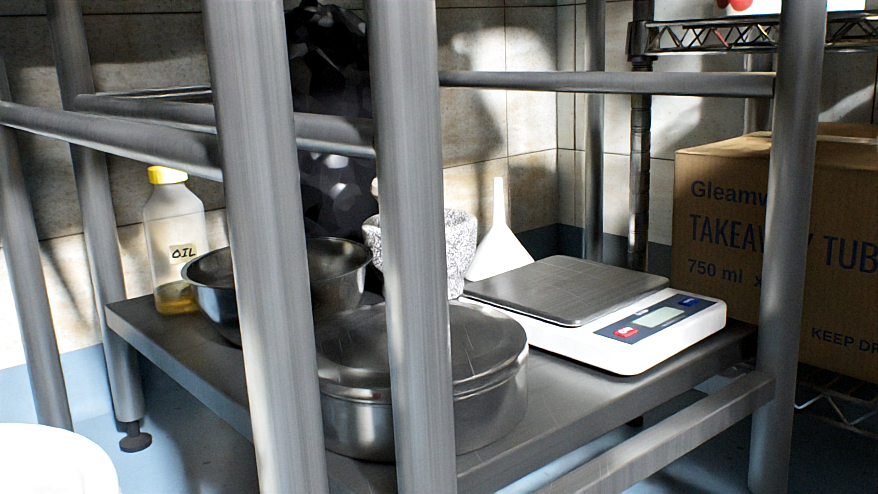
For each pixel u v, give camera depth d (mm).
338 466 575
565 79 901
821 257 844
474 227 914
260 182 368
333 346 628
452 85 1060
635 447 641
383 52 411
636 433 1029
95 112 857
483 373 574
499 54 1558
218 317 765
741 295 929
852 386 1131
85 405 1157
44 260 1089
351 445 579
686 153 946
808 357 878
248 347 395
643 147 944
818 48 681
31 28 1028
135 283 1176
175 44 1150
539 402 659
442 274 450
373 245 900
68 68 908
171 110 681
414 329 450
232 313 753
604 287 814
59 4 889
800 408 842
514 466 591
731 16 842
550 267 892
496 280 854
